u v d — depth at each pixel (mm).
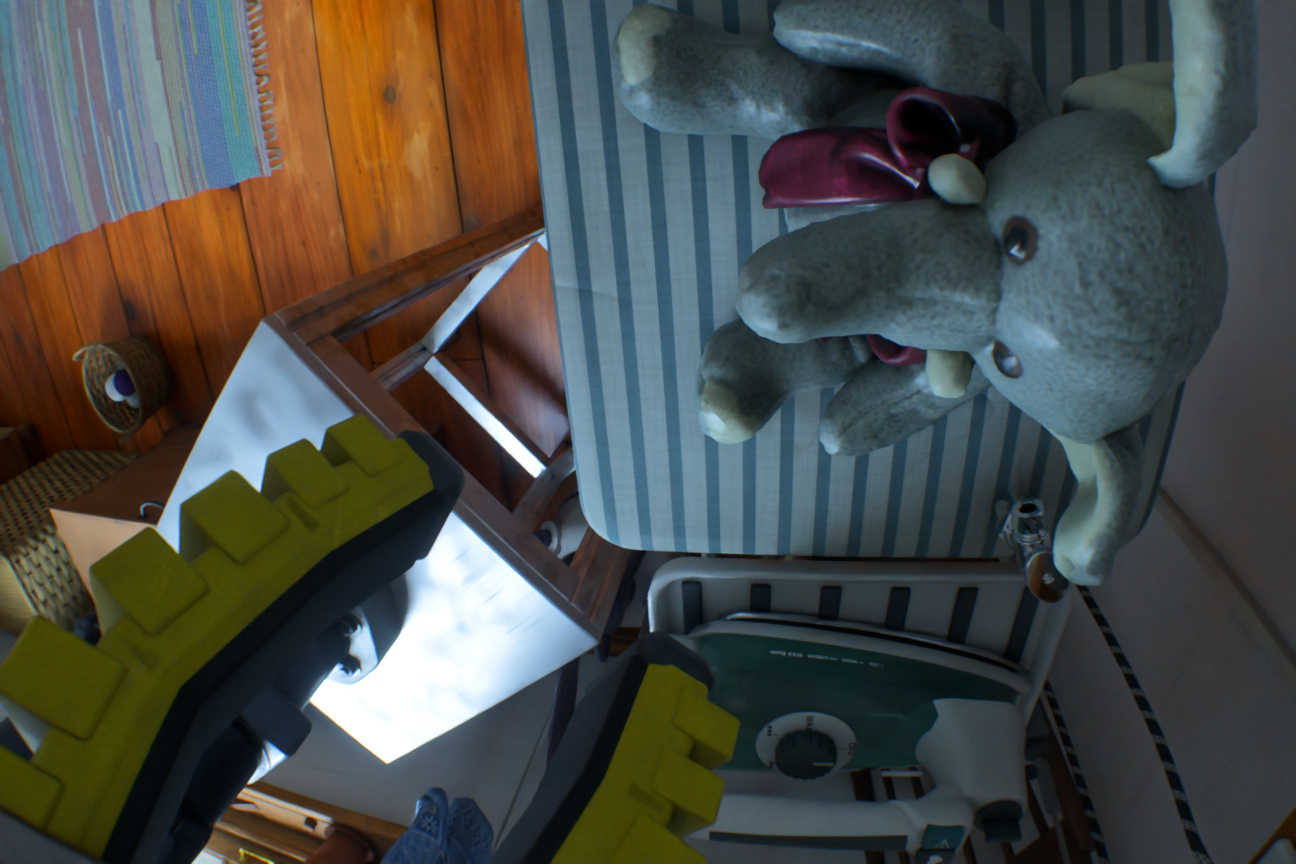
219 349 1515
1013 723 358
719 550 417
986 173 171
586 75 309
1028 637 413
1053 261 140
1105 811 590
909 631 424
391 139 1195
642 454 397
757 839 336
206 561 67
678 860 70
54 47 1221
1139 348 134
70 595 1408
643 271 348
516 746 1212
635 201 333
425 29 1085
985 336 170
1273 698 351
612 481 409
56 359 1701
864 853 920
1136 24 232
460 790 1117
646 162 323
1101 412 155
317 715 1297
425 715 651
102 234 1447
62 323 1626
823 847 328
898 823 320
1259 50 335
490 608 555
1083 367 144
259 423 525
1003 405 334
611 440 397
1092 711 675
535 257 1245
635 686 89
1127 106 136
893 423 285
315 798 1093
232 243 1372
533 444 1297
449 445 1478
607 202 336
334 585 80
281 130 1227
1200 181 127
